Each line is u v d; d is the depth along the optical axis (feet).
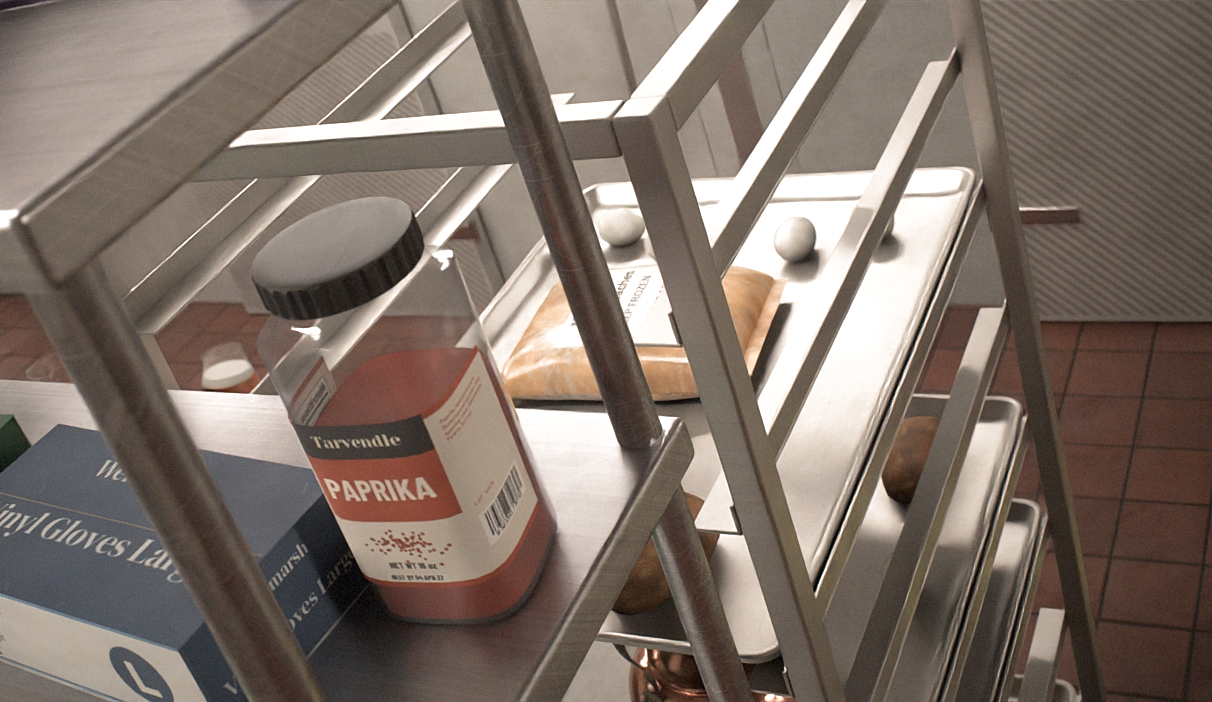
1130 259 10.149
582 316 2.436
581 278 2.397
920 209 4.736
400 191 13.163
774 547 2.916
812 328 3.496
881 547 4.791
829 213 4.903
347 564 2.410
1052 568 8.669
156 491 1.587
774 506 2.882
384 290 2.061
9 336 16.735
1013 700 5.806
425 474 2.134
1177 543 8.516
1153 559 8.475
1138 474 9.117
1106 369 10.106
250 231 3.879
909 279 4.401
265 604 1.694
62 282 1.437
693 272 2.631
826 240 4.756
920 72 10.435
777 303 4.409
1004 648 4.758
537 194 2.339
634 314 4.355
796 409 3.215
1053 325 10.737
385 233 2.102
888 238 4.644
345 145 2.872
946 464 4.339
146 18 1.907
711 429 2.822
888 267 4.496
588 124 2.563
